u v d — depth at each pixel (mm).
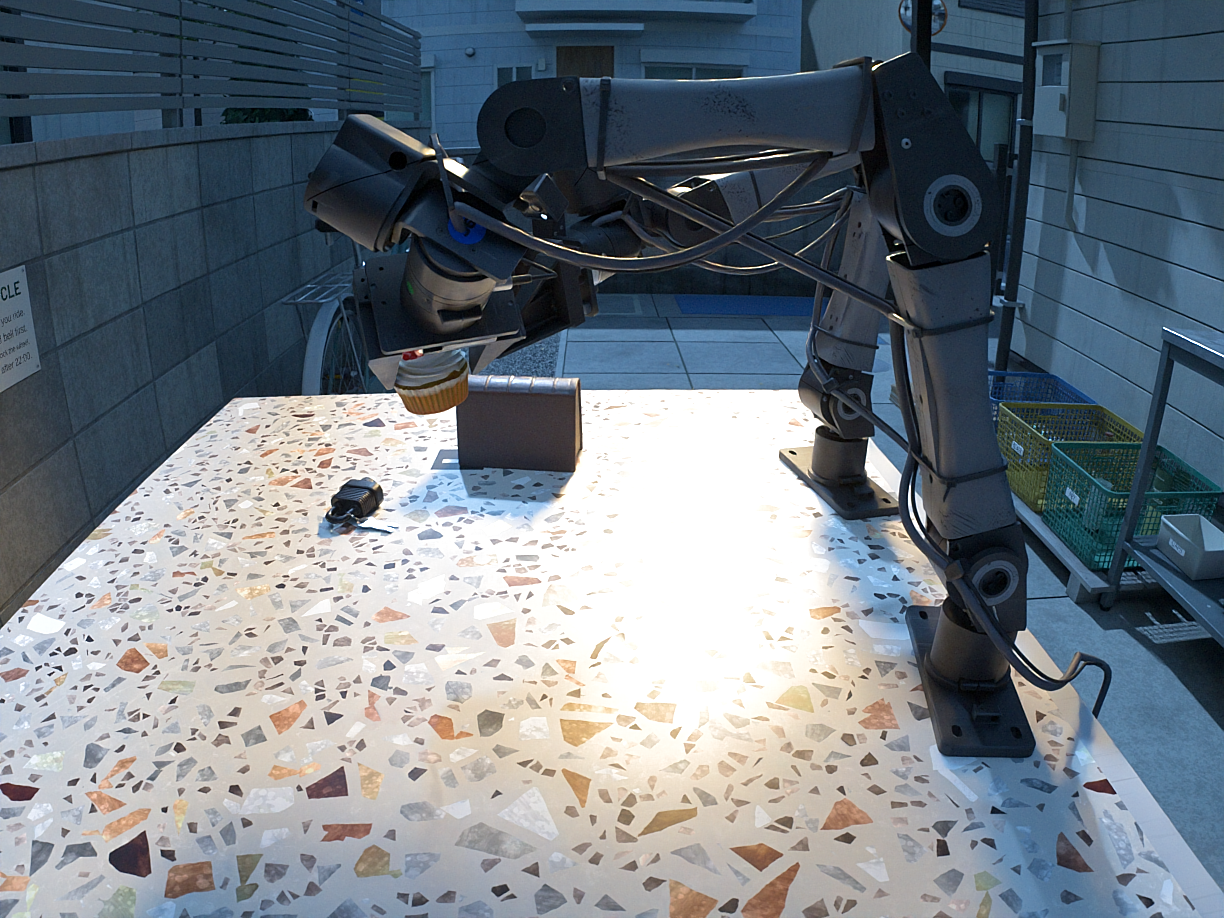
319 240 3213
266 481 970
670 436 1113
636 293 5761
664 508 911
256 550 811
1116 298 2594
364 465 1017
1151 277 2368
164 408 1979
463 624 700
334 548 819
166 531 843
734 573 782
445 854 466
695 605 731
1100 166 2600
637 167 509
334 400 1254
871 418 869
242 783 509
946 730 552
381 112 5486
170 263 1969
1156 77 2177
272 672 626
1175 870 420
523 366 4088
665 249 787
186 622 684
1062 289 2972
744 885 447
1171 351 1710
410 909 425
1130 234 2465
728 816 499
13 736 518
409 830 483
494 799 512
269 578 761
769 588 757
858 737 565
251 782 510
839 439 928
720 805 508
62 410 1503
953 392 499
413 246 484
